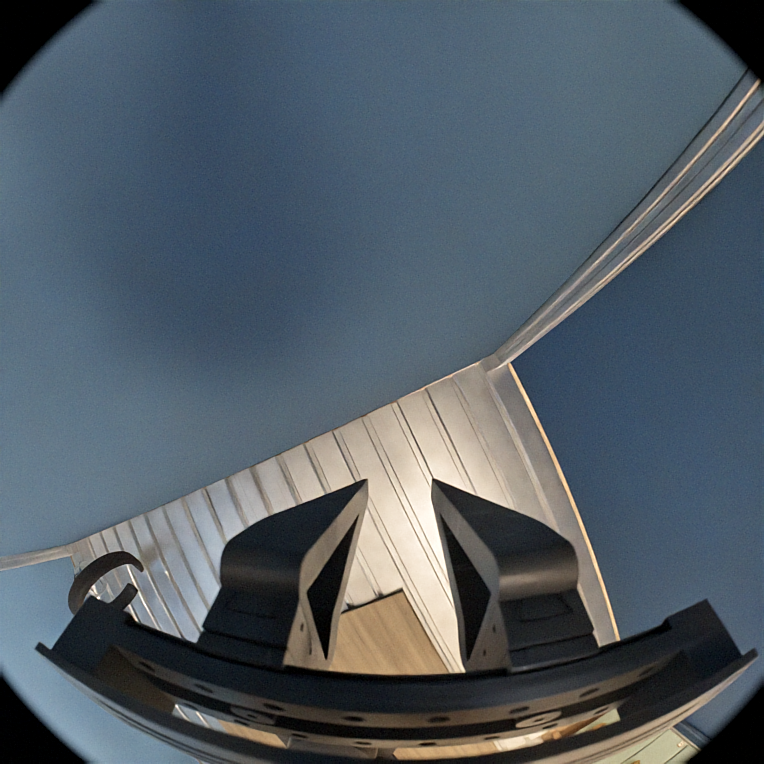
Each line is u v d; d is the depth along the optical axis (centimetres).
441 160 7.2
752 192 7.6
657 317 18.4
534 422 44.3
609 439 29.5
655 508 24.6
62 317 5.5
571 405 34.6
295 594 6.2
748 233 9.0
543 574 6.0
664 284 16.6
